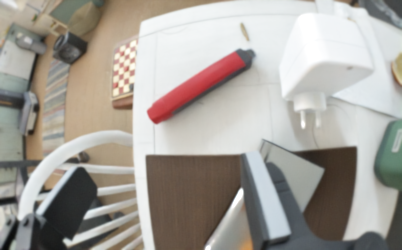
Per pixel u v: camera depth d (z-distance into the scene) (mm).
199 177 190
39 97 1644
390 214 101
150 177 207
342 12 141
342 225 133
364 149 136
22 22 1195
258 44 182
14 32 1152
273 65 177
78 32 1327
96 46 1298
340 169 144
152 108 185
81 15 1322
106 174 1144
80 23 1171
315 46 73
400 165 74
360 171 135
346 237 128
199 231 185
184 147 199
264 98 178
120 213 1061
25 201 145
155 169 206
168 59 214
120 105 698
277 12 176
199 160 191
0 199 484
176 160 199
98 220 922
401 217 84
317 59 74
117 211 1026
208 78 172
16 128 1537
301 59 91
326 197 147
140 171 214
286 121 170
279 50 175
